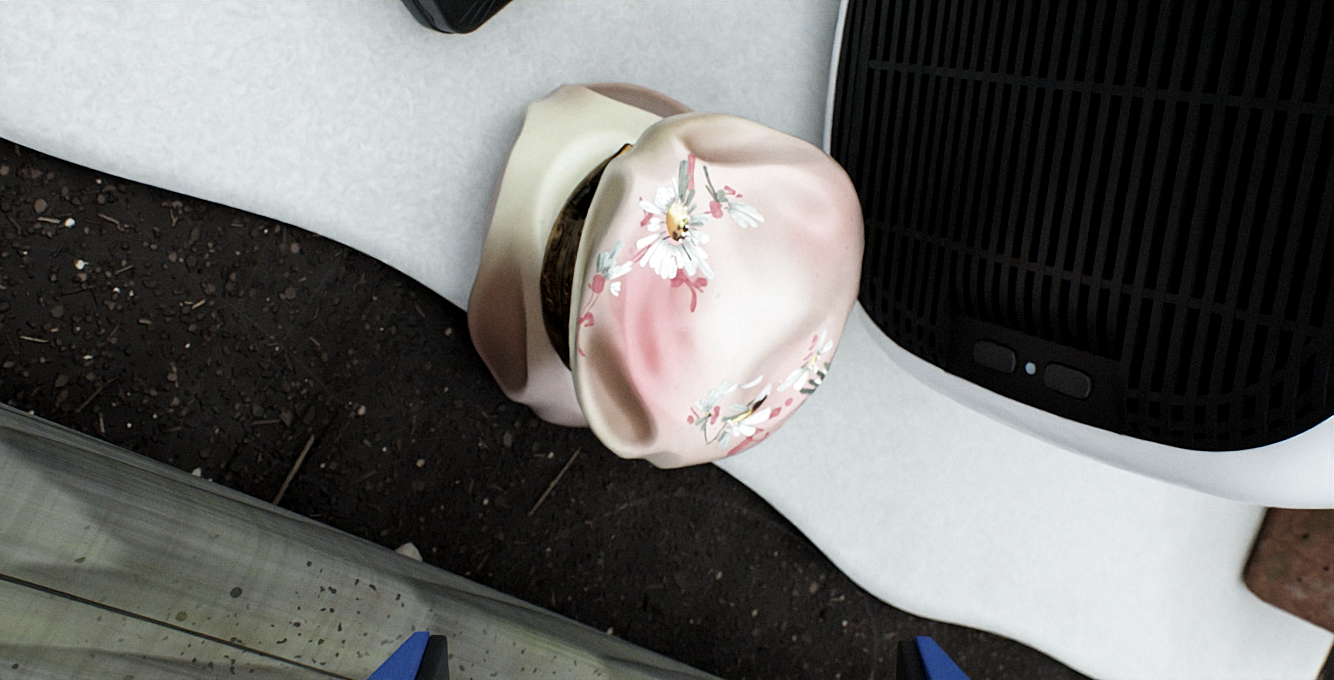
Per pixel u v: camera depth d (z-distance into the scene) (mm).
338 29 278
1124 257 262
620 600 370
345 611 240
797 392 287
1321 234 233
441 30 280
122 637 218
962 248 297
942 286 304
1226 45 243
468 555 335
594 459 349
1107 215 264
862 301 333
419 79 291
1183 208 253
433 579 263
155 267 273
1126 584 504
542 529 346
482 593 275
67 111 255
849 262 284
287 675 237
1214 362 251
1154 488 496
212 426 289
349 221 291
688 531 376
